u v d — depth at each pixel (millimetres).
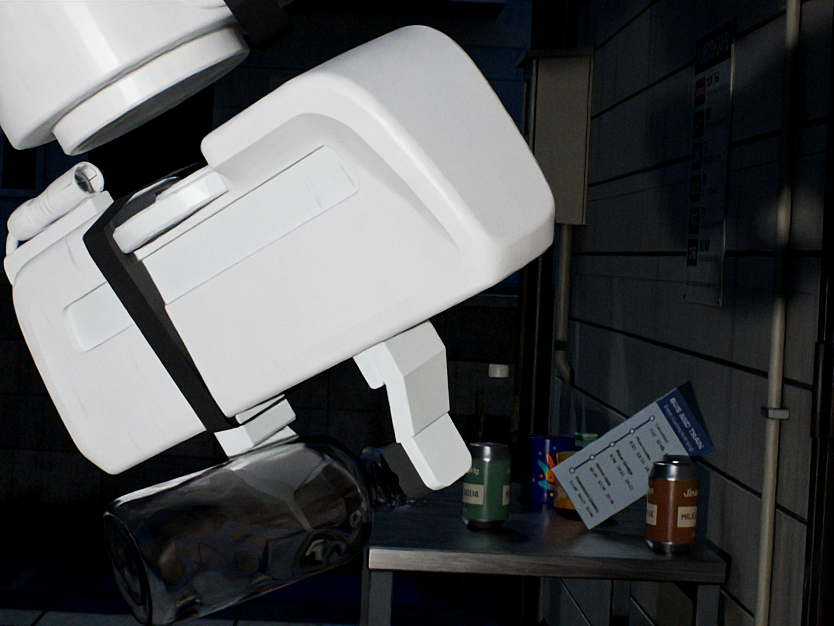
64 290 639
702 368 3002
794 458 2360
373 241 553
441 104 542
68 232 650
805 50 2401
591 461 2851
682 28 3333
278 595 6925
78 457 7469
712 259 2932
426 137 532
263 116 547
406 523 2841
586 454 2850
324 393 7487
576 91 4574
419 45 554
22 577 7032
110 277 606
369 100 529
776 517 2441
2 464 7462
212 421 620
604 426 4092
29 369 7456
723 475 2821
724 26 2917
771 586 2448
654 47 3642
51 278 641
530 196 547
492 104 554
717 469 2890
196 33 576
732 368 2771
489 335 7499
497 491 2813
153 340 613
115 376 641
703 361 2996
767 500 2413
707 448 2870
